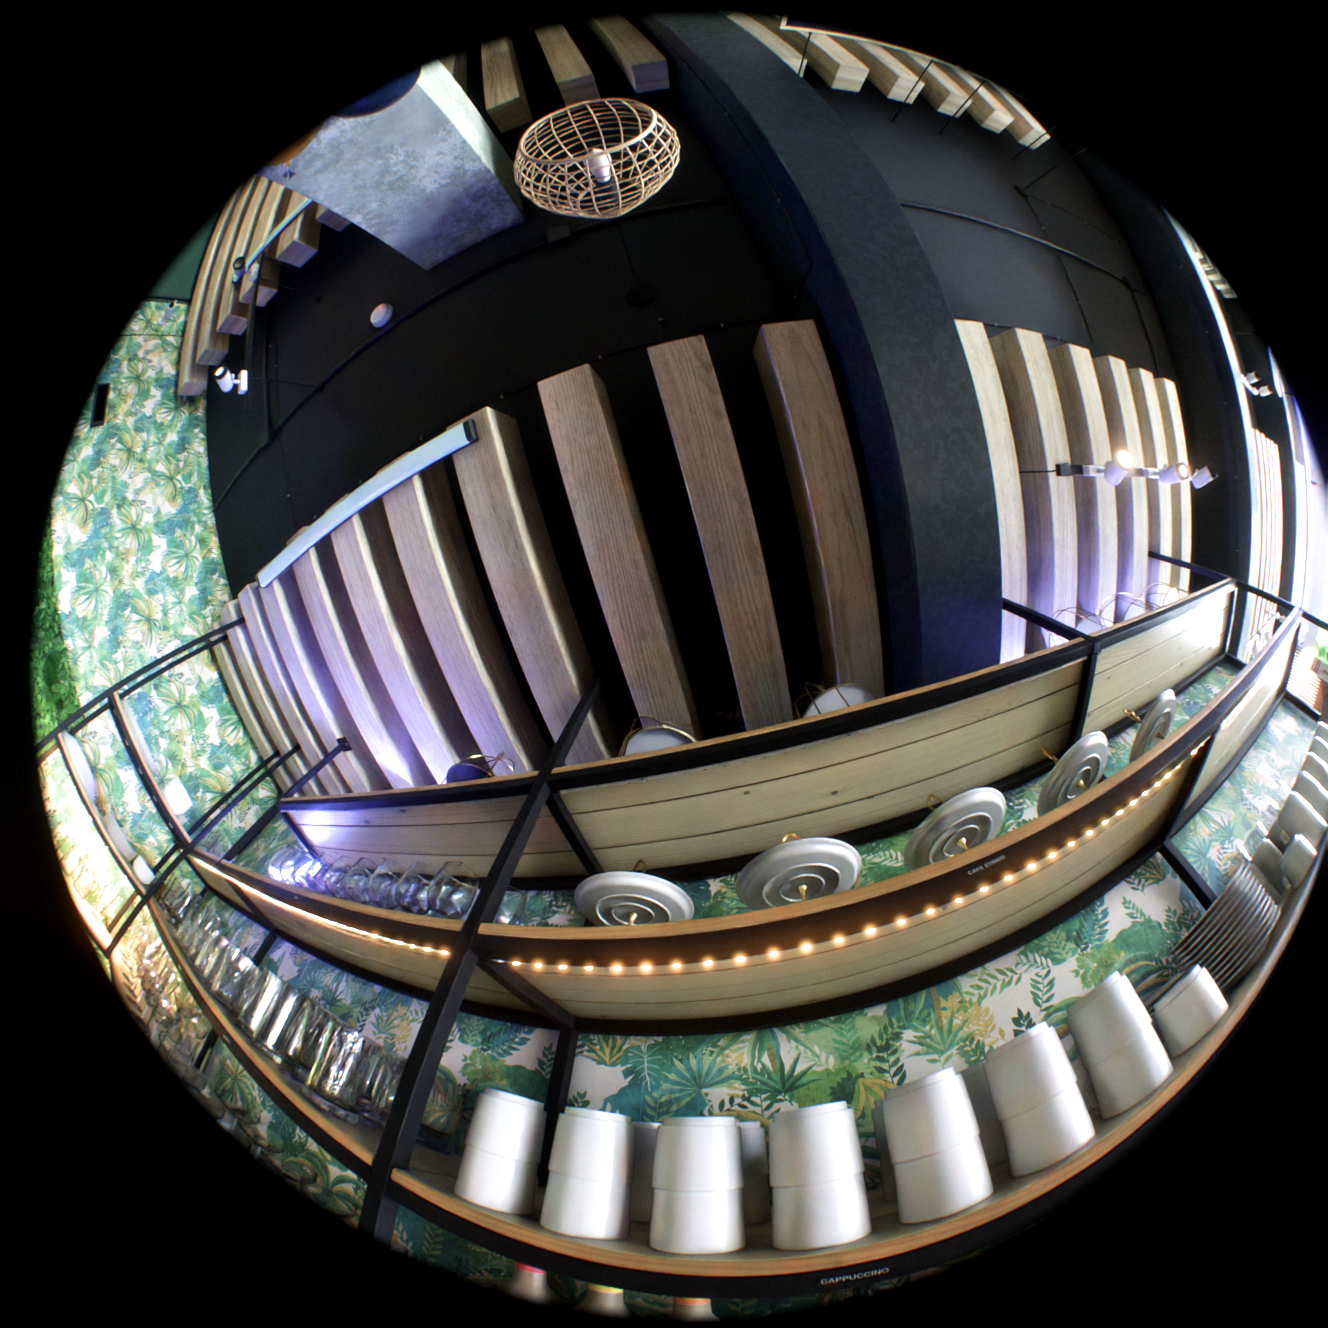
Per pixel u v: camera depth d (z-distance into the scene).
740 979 0.394
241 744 1.268
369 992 0.513
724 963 0.374
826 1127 0.143
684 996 0.419
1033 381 0.694
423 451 0.805
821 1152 0.122
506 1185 0.098
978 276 0.762
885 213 0.432
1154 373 0.692
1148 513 0.839
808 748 0.668
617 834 0.755
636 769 0.659
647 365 1.033
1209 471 0.429
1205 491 0.805
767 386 0.896
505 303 0.910
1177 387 0.659
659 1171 0.128
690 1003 0.430
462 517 1.090
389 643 1.055
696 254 0.854
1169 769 0.254
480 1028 0.474
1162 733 0.445
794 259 0.664
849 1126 0.143
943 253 0.744
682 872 0.764
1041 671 0.578
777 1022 0.423
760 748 0.639
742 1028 0.429
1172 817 0.319
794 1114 0.164
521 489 0.964
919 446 0.680
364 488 0.830
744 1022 0.435
